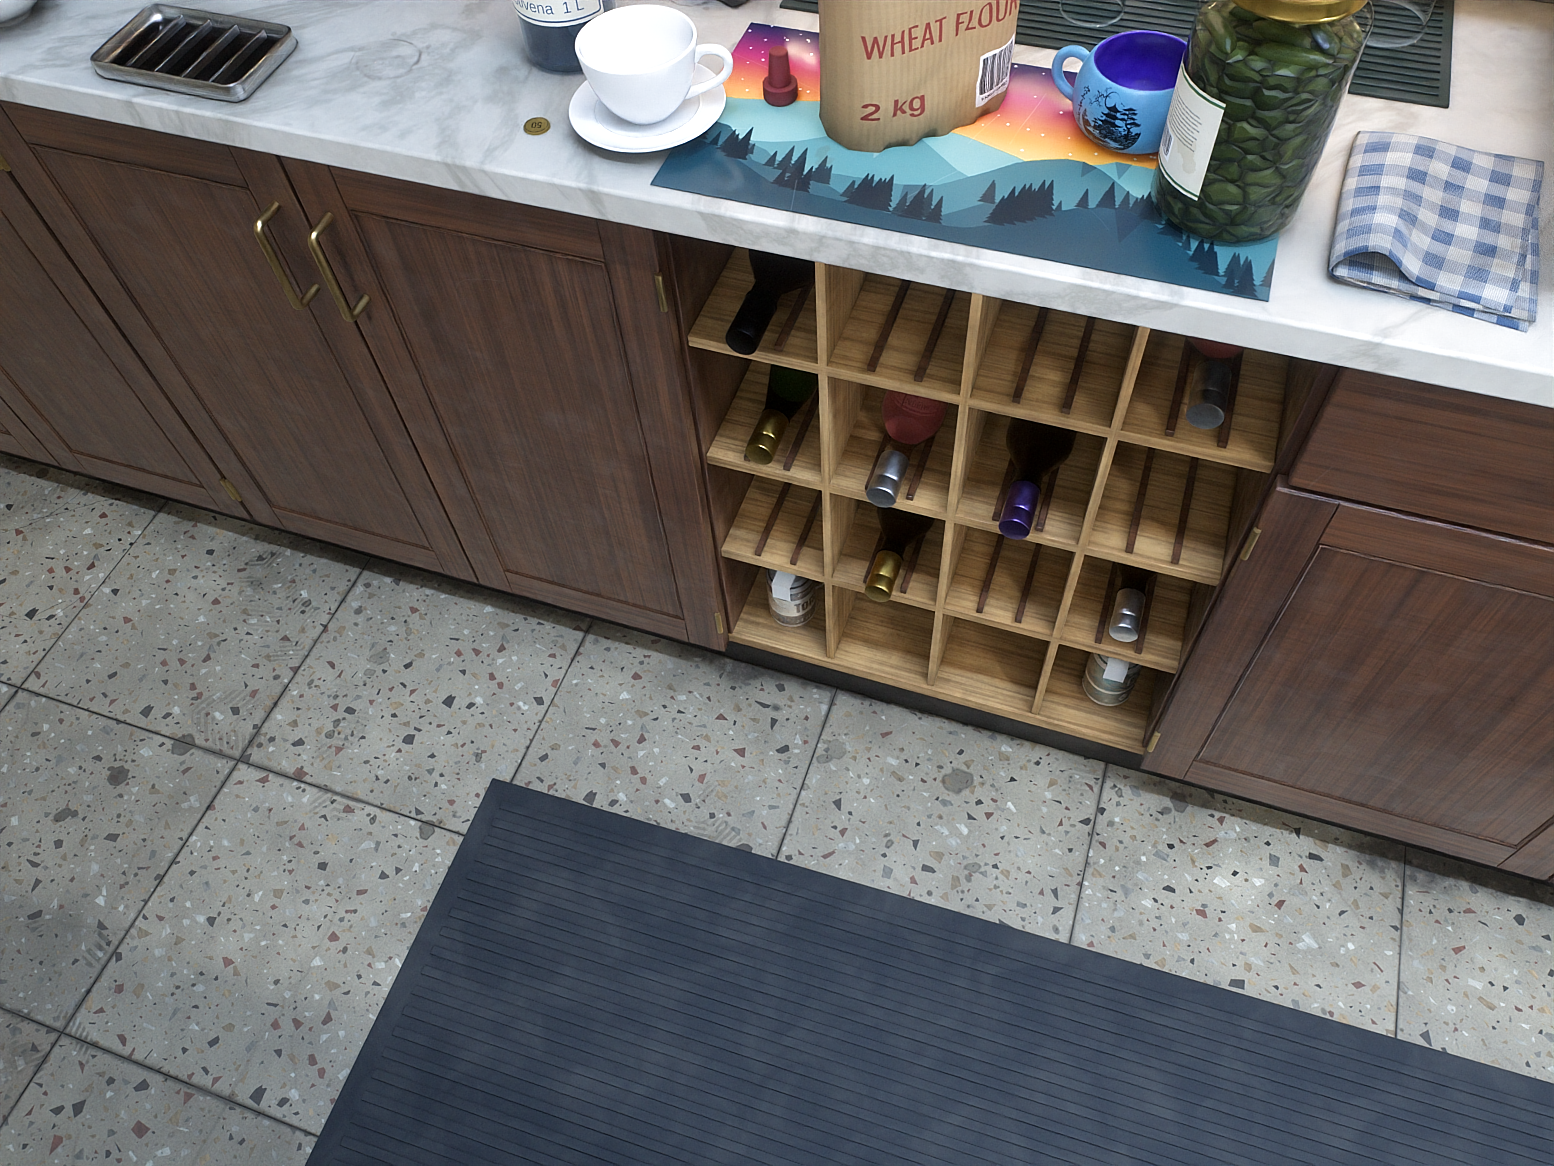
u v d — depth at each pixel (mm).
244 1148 1420
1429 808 1400
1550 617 1075
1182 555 1246
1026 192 982
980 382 1142
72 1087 1468
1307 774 1429
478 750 1709
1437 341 869
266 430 1597
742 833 1621
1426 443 961
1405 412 943
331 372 1424
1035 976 1494
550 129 1061
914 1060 1441
